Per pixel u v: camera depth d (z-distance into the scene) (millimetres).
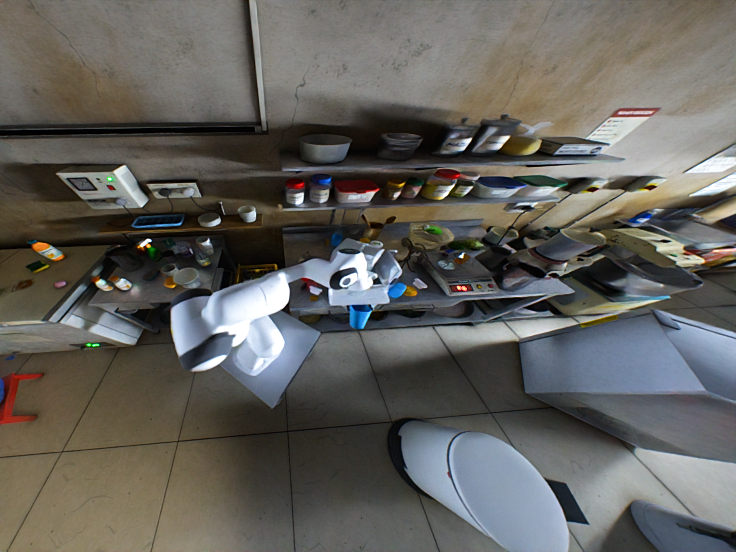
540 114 961
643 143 1122
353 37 710
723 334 903
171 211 1210
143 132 885
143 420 1214
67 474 1048
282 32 689
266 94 827
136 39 680
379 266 1130
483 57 777
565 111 958
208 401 1285
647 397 880
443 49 751
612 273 1445
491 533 630
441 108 912
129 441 1143
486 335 1612
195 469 1060
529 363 1388
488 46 753
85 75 744
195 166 1058
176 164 1042
